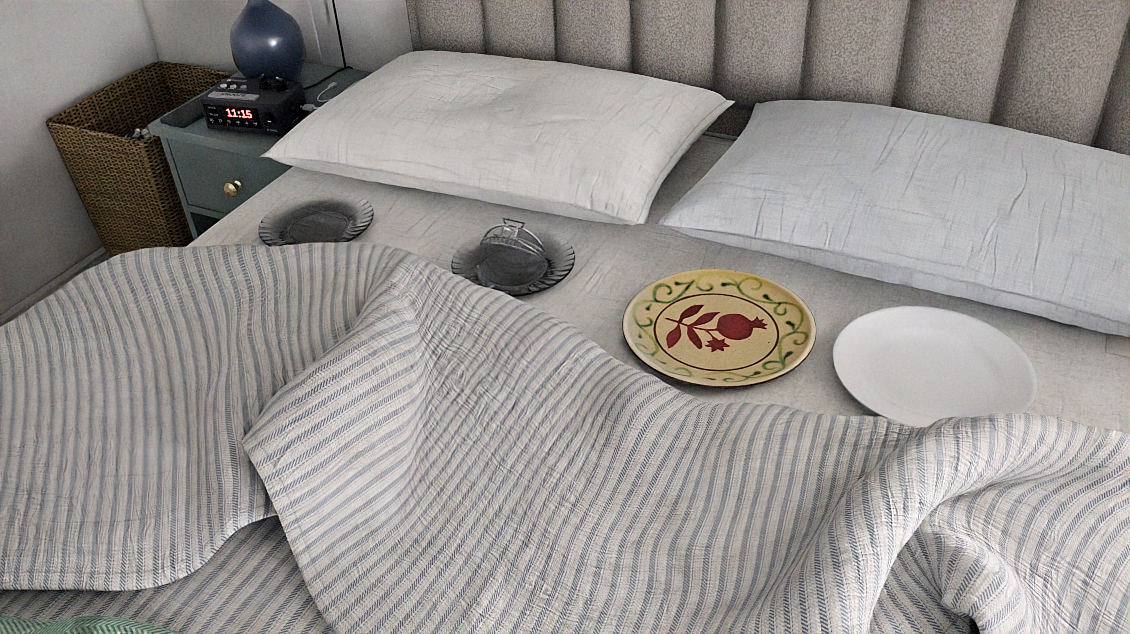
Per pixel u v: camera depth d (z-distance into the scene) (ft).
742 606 2.961
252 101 6.393
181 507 3.403
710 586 3.039
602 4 5.982
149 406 3.834
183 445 3.654
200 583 3.270
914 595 2.975
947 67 5.271
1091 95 5.040
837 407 3.957
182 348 4.142
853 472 3.383
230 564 3.338
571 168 4.891
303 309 4.300
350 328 4.171
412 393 3.672
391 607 3.037
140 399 3.875
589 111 5.168
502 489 3.409
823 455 3.428
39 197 7.716
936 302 4.481
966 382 4.001
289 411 3.365
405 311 4.082
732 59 5.817
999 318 4.364
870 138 4.656
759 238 4.507
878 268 4.329
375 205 5.432
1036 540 3.106
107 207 7.700
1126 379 4.002
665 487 3.363
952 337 4.215
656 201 5.318
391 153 5.265
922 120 4.810
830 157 4.603
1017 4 5.001
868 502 2.978
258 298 4.376
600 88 5.376
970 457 3.125
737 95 5.938
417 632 2.957
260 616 3.154
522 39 6.382
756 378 4.009
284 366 3.966
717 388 4.085
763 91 5.841
